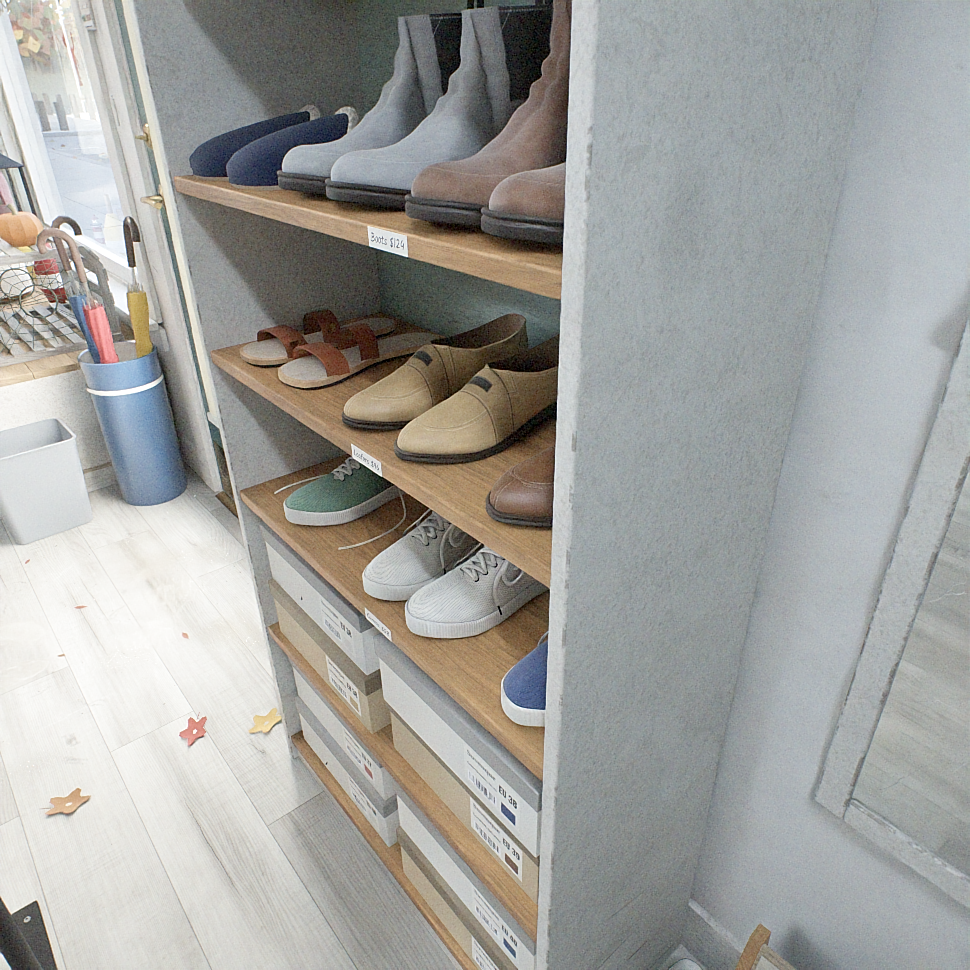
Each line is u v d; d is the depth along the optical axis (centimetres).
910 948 84.6
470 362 87.3
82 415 241.7
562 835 74.4
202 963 117.6
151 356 226.2
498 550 64.4
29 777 149.5
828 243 63.7
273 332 102.9
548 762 69.1
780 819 94.0
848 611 76.4
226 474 239.1
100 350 216.7
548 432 82.0
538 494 63.7
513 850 88.7
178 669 176.1
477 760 85.3
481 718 78.0
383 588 91.9
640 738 77.8
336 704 117.7
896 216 60.6
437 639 87.9
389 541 106.4
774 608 83.7
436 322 113.2
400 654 94.2
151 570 211.7
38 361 236.3
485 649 86.2
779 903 99.4
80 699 168.1
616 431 54.1
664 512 63.1
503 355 89.9
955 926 78.9
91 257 238.1
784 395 69.2
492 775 83.4
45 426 232.9
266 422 118.9
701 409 60.6
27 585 206.3
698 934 114.3
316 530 109.3
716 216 52.0
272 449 121.5
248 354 102.5
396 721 105.5
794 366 68.3
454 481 72.5
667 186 47.5
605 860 84.4
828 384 70.0
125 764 152.0
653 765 82.9
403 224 63.1
